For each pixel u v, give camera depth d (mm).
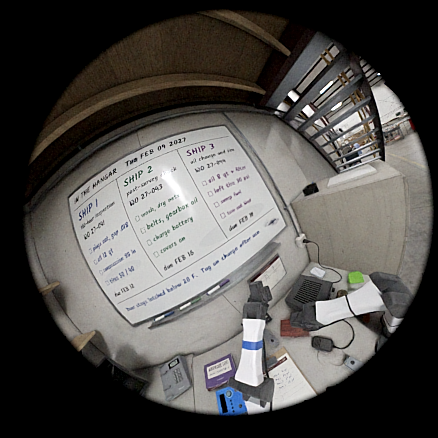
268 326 349
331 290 298
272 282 519
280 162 688
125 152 352
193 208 428
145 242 342
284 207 616
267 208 553
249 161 561
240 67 357
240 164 537
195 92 486
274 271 532
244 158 553
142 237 340
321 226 483
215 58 254
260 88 530
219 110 564
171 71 252
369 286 74
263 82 488
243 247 476
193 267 392
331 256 467
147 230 352
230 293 440
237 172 522
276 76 383
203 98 564
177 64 223
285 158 723
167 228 382
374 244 202
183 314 284
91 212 252
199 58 229
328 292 290
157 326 231
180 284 360
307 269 573
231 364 185
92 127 230
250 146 585
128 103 291
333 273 395
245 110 651
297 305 339
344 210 323
